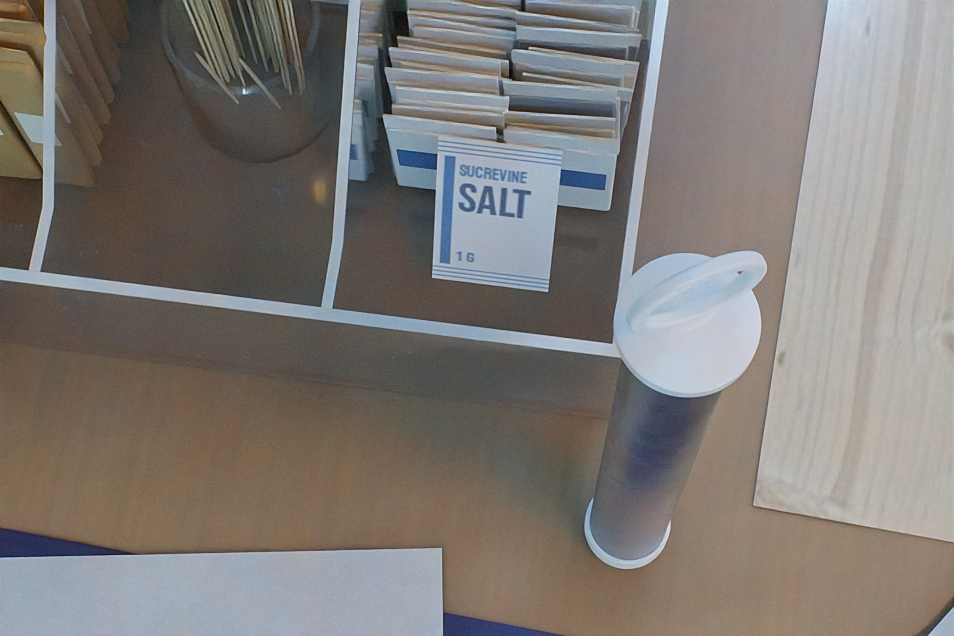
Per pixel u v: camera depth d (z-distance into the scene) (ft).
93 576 1.649
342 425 1.693
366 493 1.674
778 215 1.747
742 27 1.804
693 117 1.777
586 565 1.653
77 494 1.677
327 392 1.702
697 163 1.763
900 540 1.656
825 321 1.714
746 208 1.749
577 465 1.679
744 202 1.751
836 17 1.803
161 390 1.705
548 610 1.642
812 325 1.713
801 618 1.637
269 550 1.660
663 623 1.637
